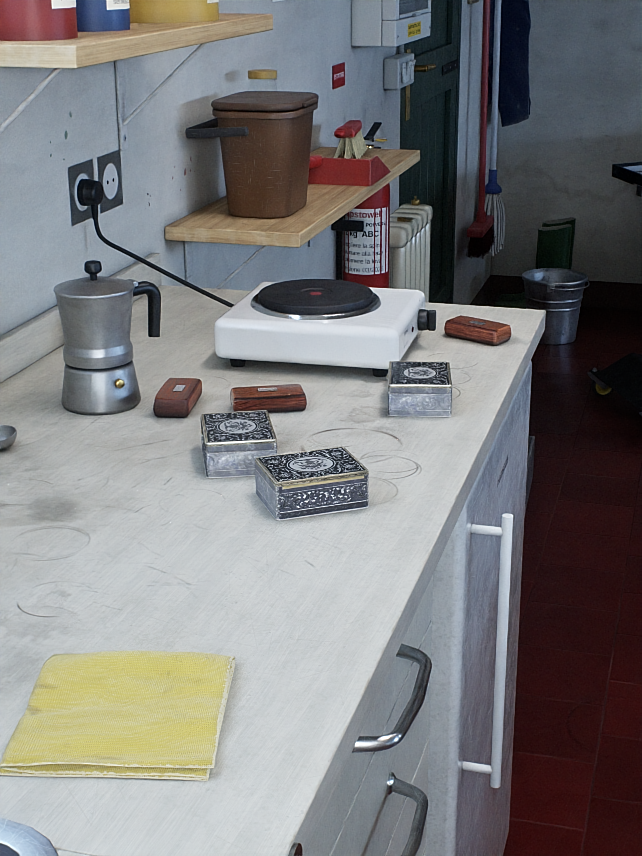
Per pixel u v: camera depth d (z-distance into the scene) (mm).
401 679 1265
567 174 5259
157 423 1458
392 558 1136
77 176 1770
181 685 924
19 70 1597
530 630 2871
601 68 5095
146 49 1460
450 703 1472
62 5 1365
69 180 1749
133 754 855
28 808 809
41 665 970
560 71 5139
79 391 1479
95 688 923
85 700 913
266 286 1715
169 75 1842
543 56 5138
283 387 1504
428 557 1141
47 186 1691
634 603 2987
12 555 1144
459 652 1453
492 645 1718
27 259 1657
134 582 1095
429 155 4150
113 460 1354
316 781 834
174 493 1272
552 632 2863
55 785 831
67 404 1493
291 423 1456
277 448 1384
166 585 1090
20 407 1510
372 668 964
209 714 890
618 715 2555
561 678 2684
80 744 860
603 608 2965
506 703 1943
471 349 1718
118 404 1486
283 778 837
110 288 1454
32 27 1355
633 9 4996
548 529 3365
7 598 1069
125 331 1478
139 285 1509
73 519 1215
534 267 5415
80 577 1104
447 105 4321
